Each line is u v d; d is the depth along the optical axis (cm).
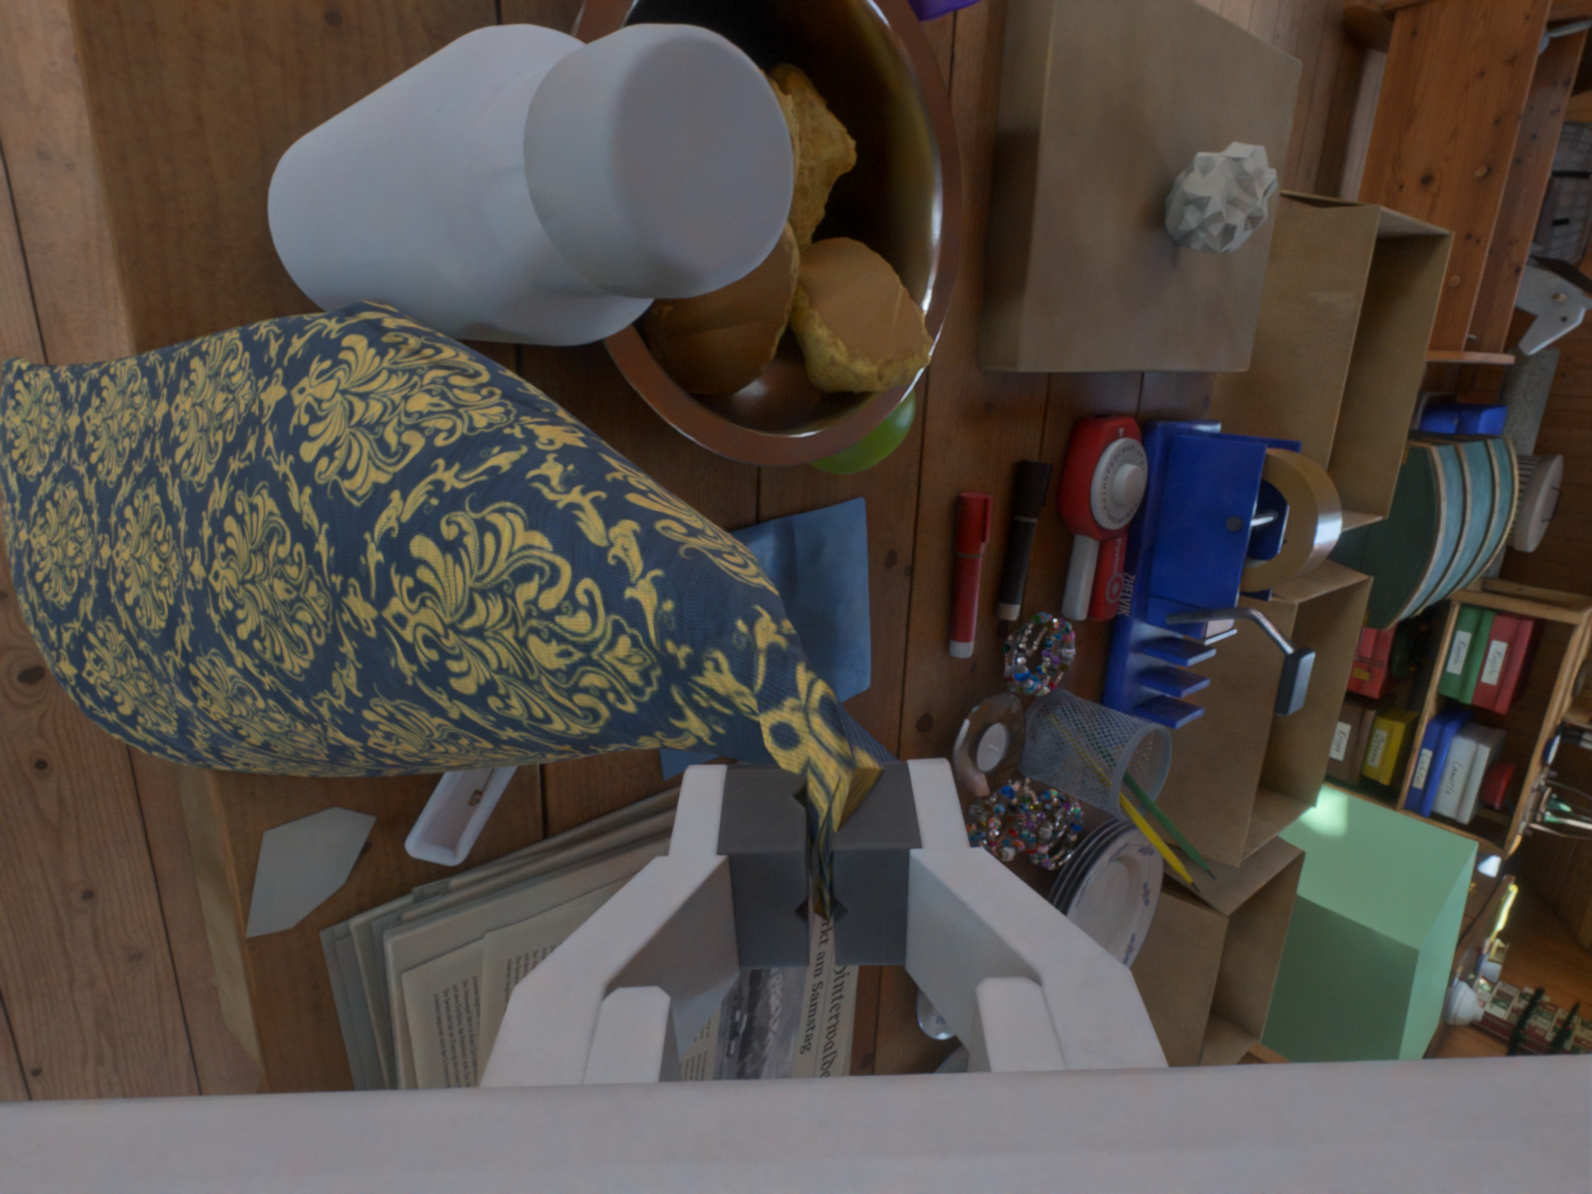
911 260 42.2
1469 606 317.3
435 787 39.9
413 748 19.8
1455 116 215.5
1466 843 220.8
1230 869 138.4
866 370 37.6
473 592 14.1
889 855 9.0
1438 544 226.0
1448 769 329.4
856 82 39.2
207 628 22.3
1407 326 123.7
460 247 19.9
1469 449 248.2
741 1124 5.6
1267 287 107.8
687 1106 5.7
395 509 15.5
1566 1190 5.1
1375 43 245.6
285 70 29.8
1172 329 66.1
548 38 20.1
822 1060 60.8
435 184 19.3
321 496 17.0
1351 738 353.5
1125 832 84.3
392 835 39.1
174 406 24.1
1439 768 329.8
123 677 28.6
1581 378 359.8
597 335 22.9
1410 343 123.8
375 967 39.5
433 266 20.5
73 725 91.2
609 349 31.5
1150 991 137.9
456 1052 40.9
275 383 19.4
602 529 13.1
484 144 18.9
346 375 17.9
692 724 12.2
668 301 35.3
